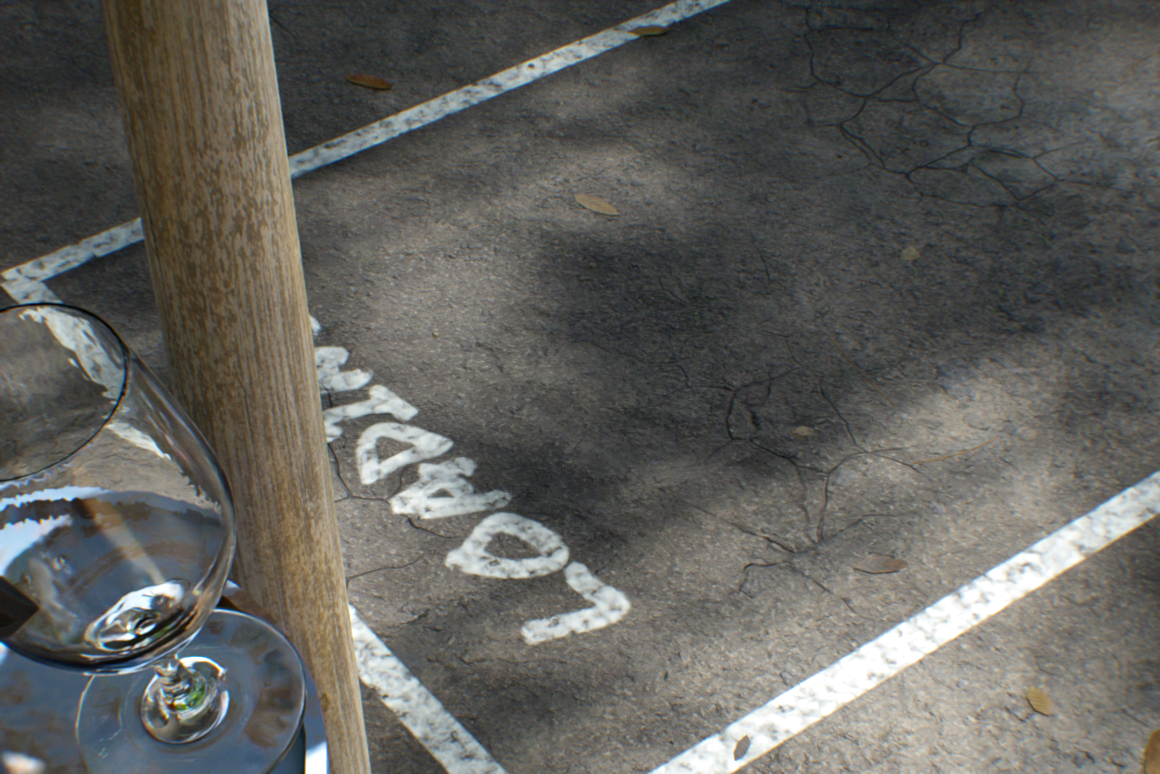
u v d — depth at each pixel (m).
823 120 2.765
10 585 0.500
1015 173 2.658
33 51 2.969
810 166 2.686
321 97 2.851
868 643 2.060
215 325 1.134
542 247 2.574
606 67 2.884
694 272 2.525
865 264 2.525
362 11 3.022
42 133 2.807
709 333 2.435
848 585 2.120
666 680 2.032
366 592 2.136
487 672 2.048
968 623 2.075
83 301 2.523
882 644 2.058
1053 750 1.950
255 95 1.062
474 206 2.644
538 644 2.074
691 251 2.557
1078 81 2.816
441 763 1.964
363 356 2.425
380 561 2.169
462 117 2.801
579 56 2.908
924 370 2.371
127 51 1.036
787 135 2.741
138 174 1.093
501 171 2.701
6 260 2.592
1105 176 2.646
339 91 2.861
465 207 2.643
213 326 1.134
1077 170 2.659
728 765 1.950
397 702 2.021
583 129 2.769
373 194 2.672
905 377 2.363
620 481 2.249
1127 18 2.934
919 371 2.370
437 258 2.564
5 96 2.881
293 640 1.288
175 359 1.167
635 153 2.722
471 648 2.073
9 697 1.019
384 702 2.023
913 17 2.956
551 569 2.152
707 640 2.070
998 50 2.882
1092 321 2.427
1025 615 2.081
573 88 2.846
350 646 1.336
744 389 2.357
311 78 2.889
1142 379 2.346
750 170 2.684
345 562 2.170
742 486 2.236
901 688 2.014
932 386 2.350
